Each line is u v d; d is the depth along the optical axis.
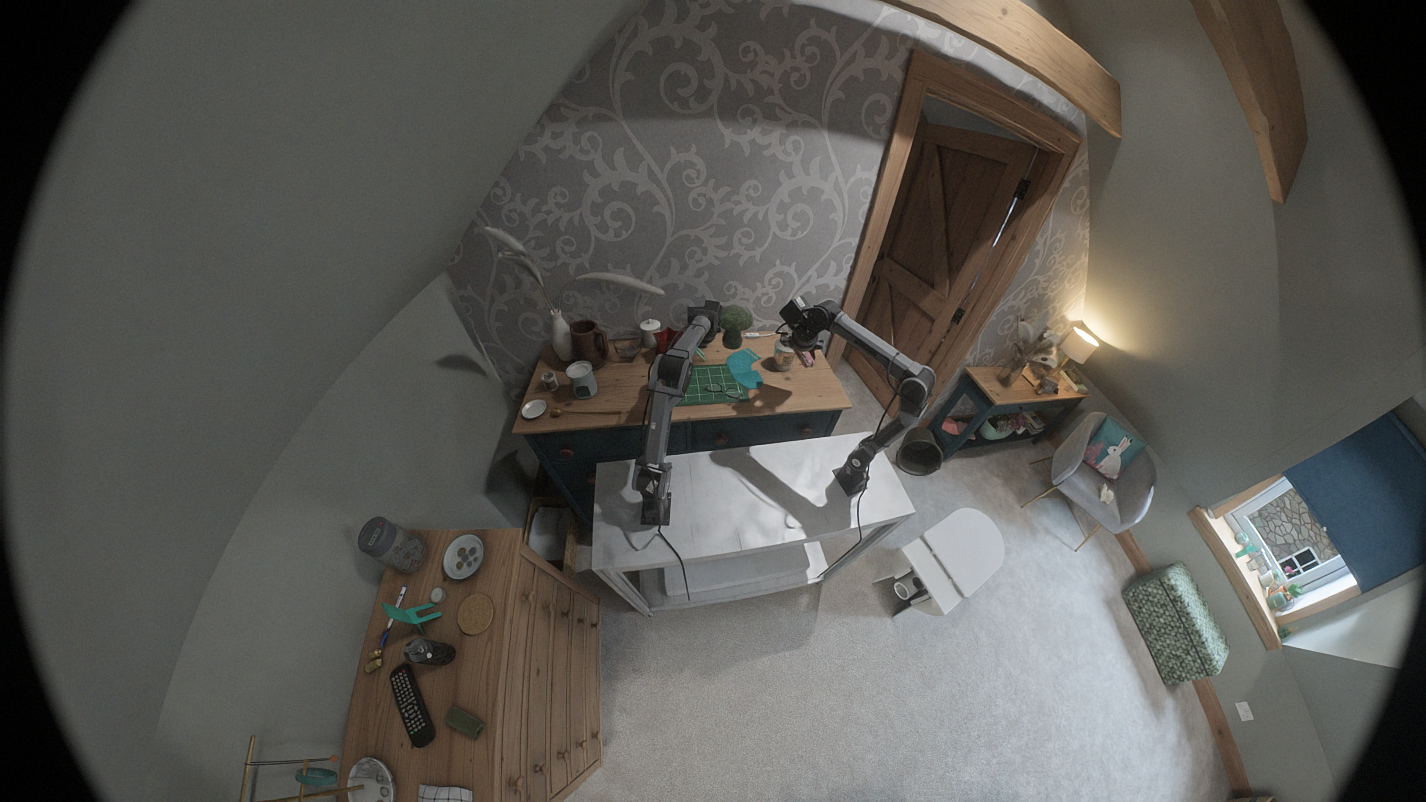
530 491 1.662
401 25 0.137
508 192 0.837
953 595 1.145
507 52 0.321
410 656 0.446
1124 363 1.370
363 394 0.627
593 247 1.051
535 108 0.610
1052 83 0.517
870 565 1.633
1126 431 1.384
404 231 0.484
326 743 0.303
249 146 0.089
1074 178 0.886
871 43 0.614
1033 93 0.654
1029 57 0.474
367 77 0.154
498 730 0.449
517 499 1.501
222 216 0.099
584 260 1.082
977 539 1.280
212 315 0.133
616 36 0.567
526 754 0.529
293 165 0.146
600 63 0.616
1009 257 1.232
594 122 0.741
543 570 0.880
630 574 1.562
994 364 1.867
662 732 1.088
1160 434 1.260
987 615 1.401
